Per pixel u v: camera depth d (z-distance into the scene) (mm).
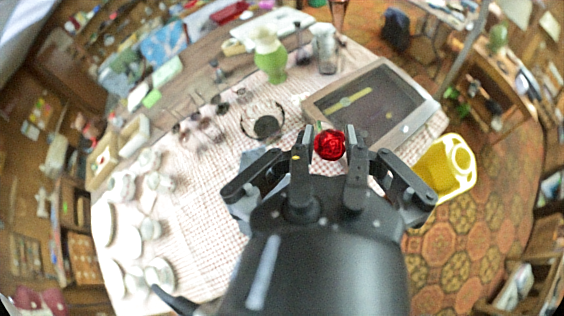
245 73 773
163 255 493
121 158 743
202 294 418
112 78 1666
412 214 77
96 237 530
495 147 941
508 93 530
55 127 1247
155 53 1493
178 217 547
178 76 903
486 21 599
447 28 1346
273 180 138
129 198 588
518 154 789
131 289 394
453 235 826
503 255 519
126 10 1476
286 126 614
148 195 610
